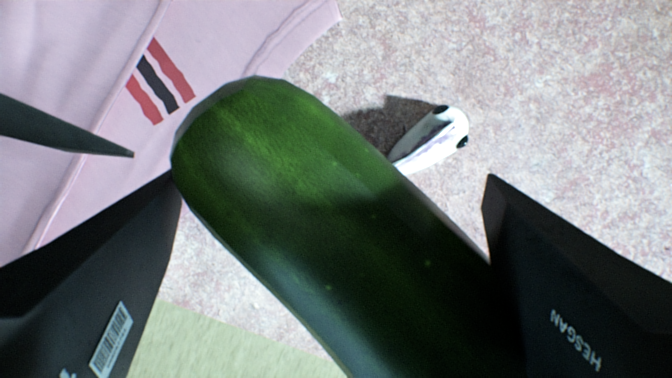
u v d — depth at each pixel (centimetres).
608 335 7.9
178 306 32.5
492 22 32.5
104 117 32.0
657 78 32.1
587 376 8.5
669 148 31.8
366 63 32.6
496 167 32.1
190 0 32.9
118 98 32.7
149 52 32.8
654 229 31.6
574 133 32.0
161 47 32.8
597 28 32.3
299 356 32.1
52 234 32.5
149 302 11.3
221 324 32.3
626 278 8.3
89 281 8.9
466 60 32.4
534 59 32.3
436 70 32.5
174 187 12.4
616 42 32.2
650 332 7.0
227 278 32.2
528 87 32.3
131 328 10.6
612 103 32.1
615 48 32.2
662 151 31.8
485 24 32.5
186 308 32.2
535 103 32.2
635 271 8.5
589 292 8.3
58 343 8.3
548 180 32.0
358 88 32.5
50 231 32.5
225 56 32.7
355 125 32.4
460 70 32.4
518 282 10.7
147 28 32.5
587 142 32.0
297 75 32.7
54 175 32.3
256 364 32.2
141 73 32.8
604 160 31.9
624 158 31.9
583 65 32.2
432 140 29.3
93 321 9.2
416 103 32.4
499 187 11.6
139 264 10.7
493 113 32.2
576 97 32.1
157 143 32.5
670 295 7.9
